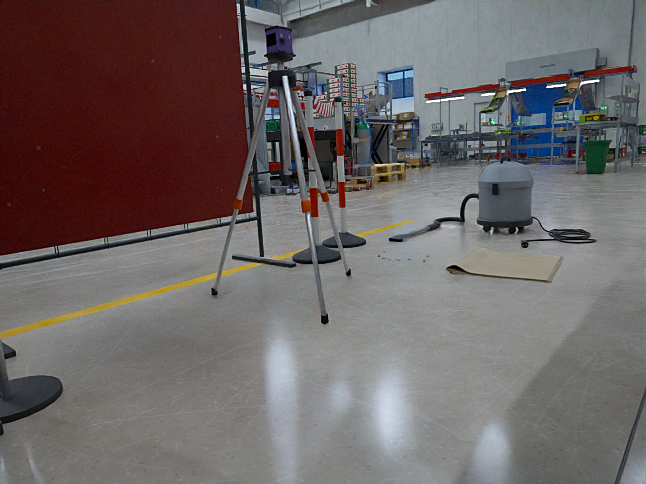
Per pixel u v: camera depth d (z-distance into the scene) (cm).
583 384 111.1
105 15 181.8
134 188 196.6
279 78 172.3
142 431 101.3
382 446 91.8
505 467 84.0
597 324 146.5
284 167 182.1
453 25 1687.4
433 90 1780.8
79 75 176.0
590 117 799.5
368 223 375.7
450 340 140.4
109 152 187.0
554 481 79.9
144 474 87.3
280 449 92.6
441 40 1726.0
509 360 125.4
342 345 140.9
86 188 181.6
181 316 175.0
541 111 1542.8
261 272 235.1
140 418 106.5
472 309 165.9
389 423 99.4
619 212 363.8
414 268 226.9
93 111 181.0
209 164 225.2
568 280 194.2
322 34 2071.3
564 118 1144.5
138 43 193.0
